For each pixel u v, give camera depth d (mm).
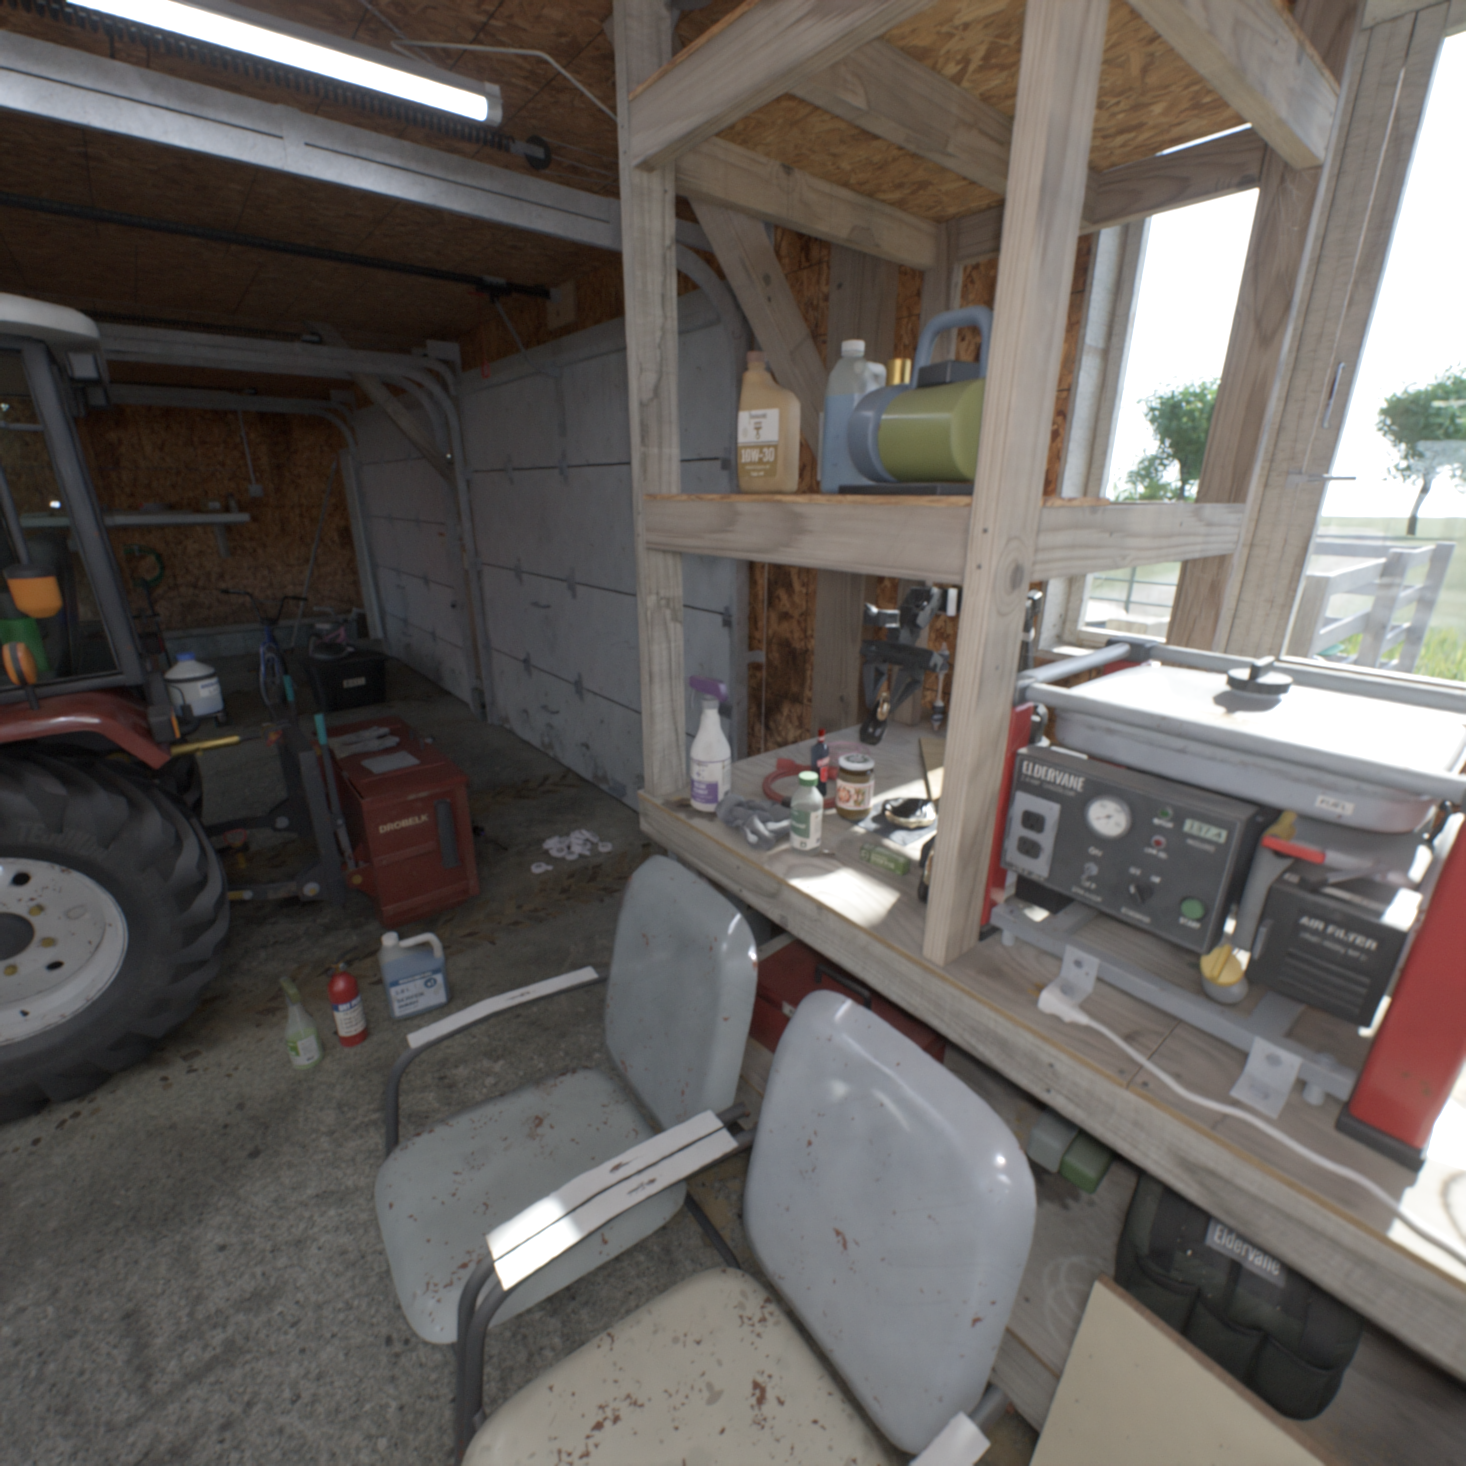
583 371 3212
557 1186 1282
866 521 918
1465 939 618
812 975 1525
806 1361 1042
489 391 4043
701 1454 926
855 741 1867
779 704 2712
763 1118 1140
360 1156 1795
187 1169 1755
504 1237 1008
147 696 2105
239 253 2825
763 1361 1036
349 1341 1400
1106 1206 1203
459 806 2683
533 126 1844
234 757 4478
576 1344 1399
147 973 1966
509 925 2758
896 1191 935
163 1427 1264
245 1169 1757
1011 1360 1040
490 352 4042
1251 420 1244
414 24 1433
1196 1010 830
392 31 1455
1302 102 994
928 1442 881
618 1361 1019
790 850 1299
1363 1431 907
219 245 2731
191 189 2217
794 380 1906
